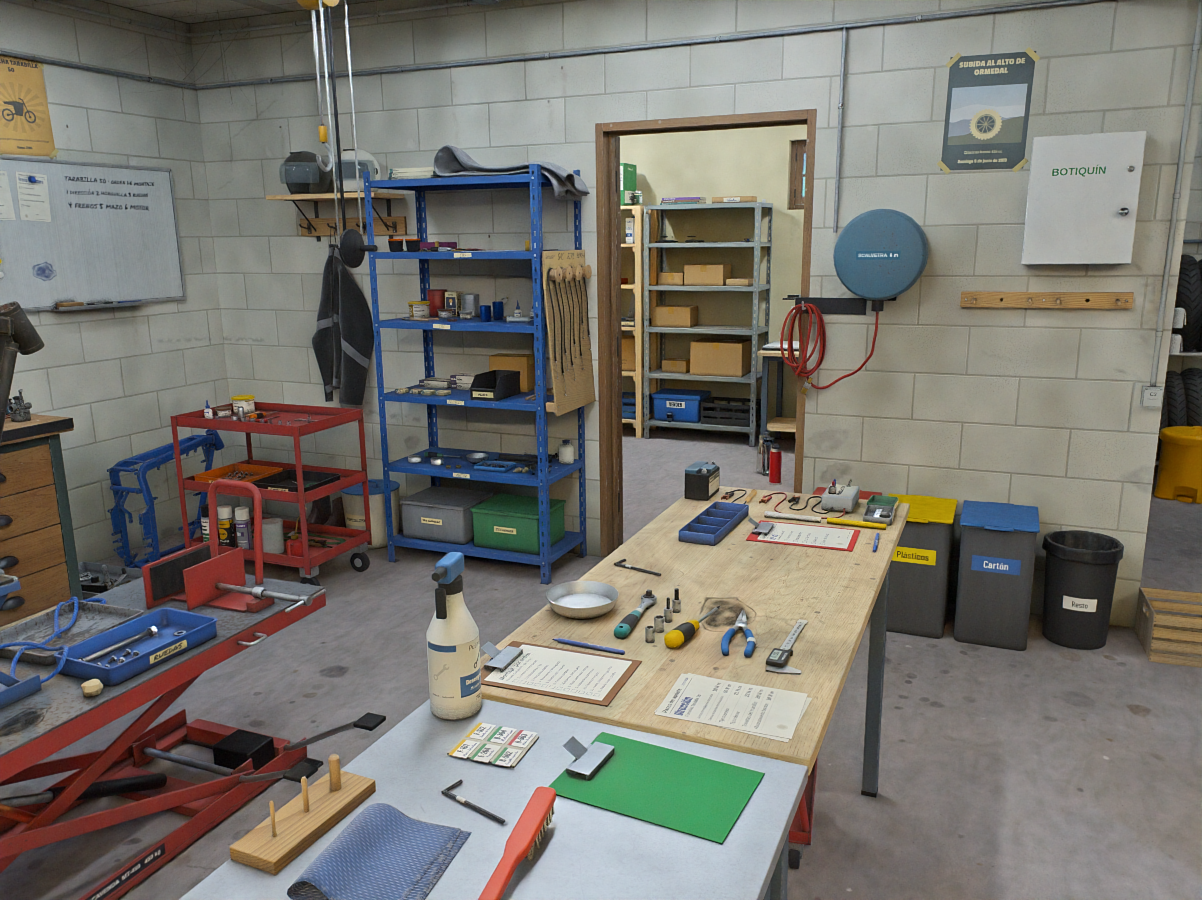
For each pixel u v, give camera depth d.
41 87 4.367
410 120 4.685
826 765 2.887
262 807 2.717
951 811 2.655
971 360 3.887
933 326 3.917
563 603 1.879
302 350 5.253
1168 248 3.521
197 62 5.062
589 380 4.523
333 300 4.982
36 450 3.814
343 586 4.423
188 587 2.683
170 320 5.115
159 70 4.941
